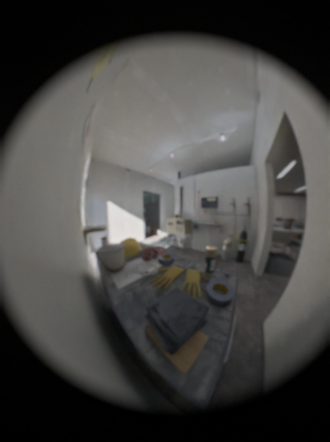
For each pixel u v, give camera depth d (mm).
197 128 1188
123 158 2018
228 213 1938
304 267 266
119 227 2639
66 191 225
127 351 300
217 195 2056
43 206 84
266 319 452
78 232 478
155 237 3969
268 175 969
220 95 535
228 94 495
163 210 4295
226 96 529
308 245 270
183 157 2207
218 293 340
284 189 3189
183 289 364
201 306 211
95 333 130
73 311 98
